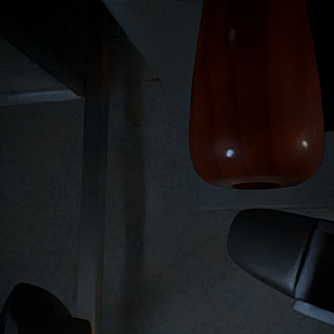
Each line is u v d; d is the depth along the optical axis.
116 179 0.677
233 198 0.601
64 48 0.734
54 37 0.741
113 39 0.715
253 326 0.599
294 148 0.096
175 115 0.670
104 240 0.667
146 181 0.665
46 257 0.685
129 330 0.637
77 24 0.735
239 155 0.097
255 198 0.594
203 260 0.628
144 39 0.370
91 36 0.635
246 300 0.606
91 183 0.601
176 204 0.649
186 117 0.666
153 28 0.353
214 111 0.100
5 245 0.705
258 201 0.592
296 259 0.135
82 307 0.577
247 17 0.101
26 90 0.652
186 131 0.662
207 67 0.104
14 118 0.736
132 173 0.672
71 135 0.706
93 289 0.578
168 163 0.661
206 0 0.111
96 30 0.635
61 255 0.679
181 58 0.404
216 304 0.614
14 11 0.768
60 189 0.697
